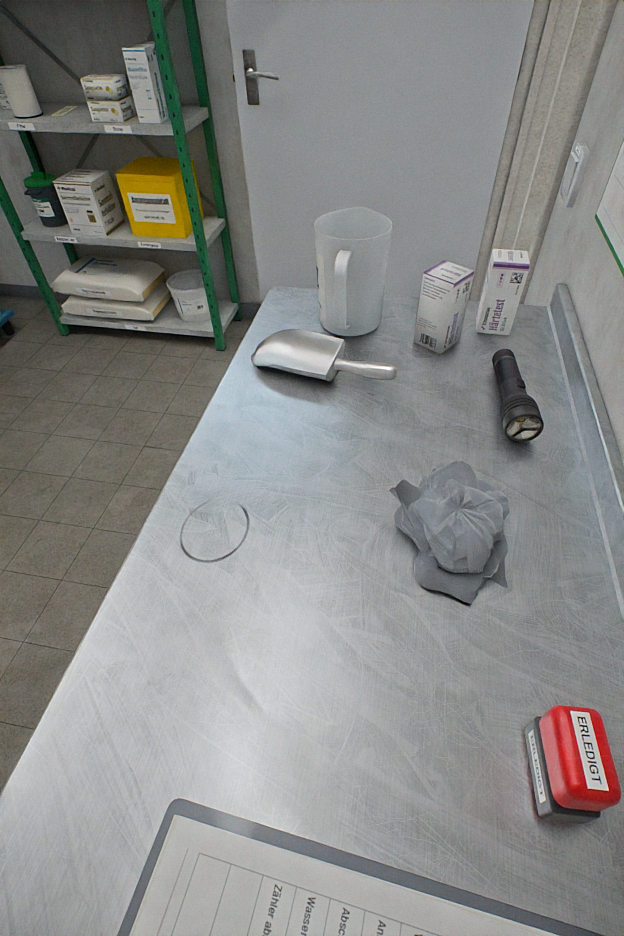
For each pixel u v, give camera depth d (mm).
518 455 583
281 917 307
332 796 354
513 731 381
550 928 303
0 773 1156
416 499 500
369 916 307
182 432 1953
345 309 685
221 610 454
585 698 397
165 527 520
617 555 473
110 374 2226
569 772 301
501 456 583
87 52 1837
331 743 377
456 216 1856
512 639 431
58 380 2202
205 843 333
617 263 589
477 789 355
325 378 661
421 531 481
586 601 454
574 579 470
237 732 384
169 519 527
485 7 1434
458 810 347
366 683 407
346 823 343
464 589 455
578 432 607
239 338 2411
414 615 448
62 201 1970
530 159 1716
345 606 455
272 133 1790
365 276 691
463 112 1623
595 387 605
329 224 726
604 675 409
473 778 360
